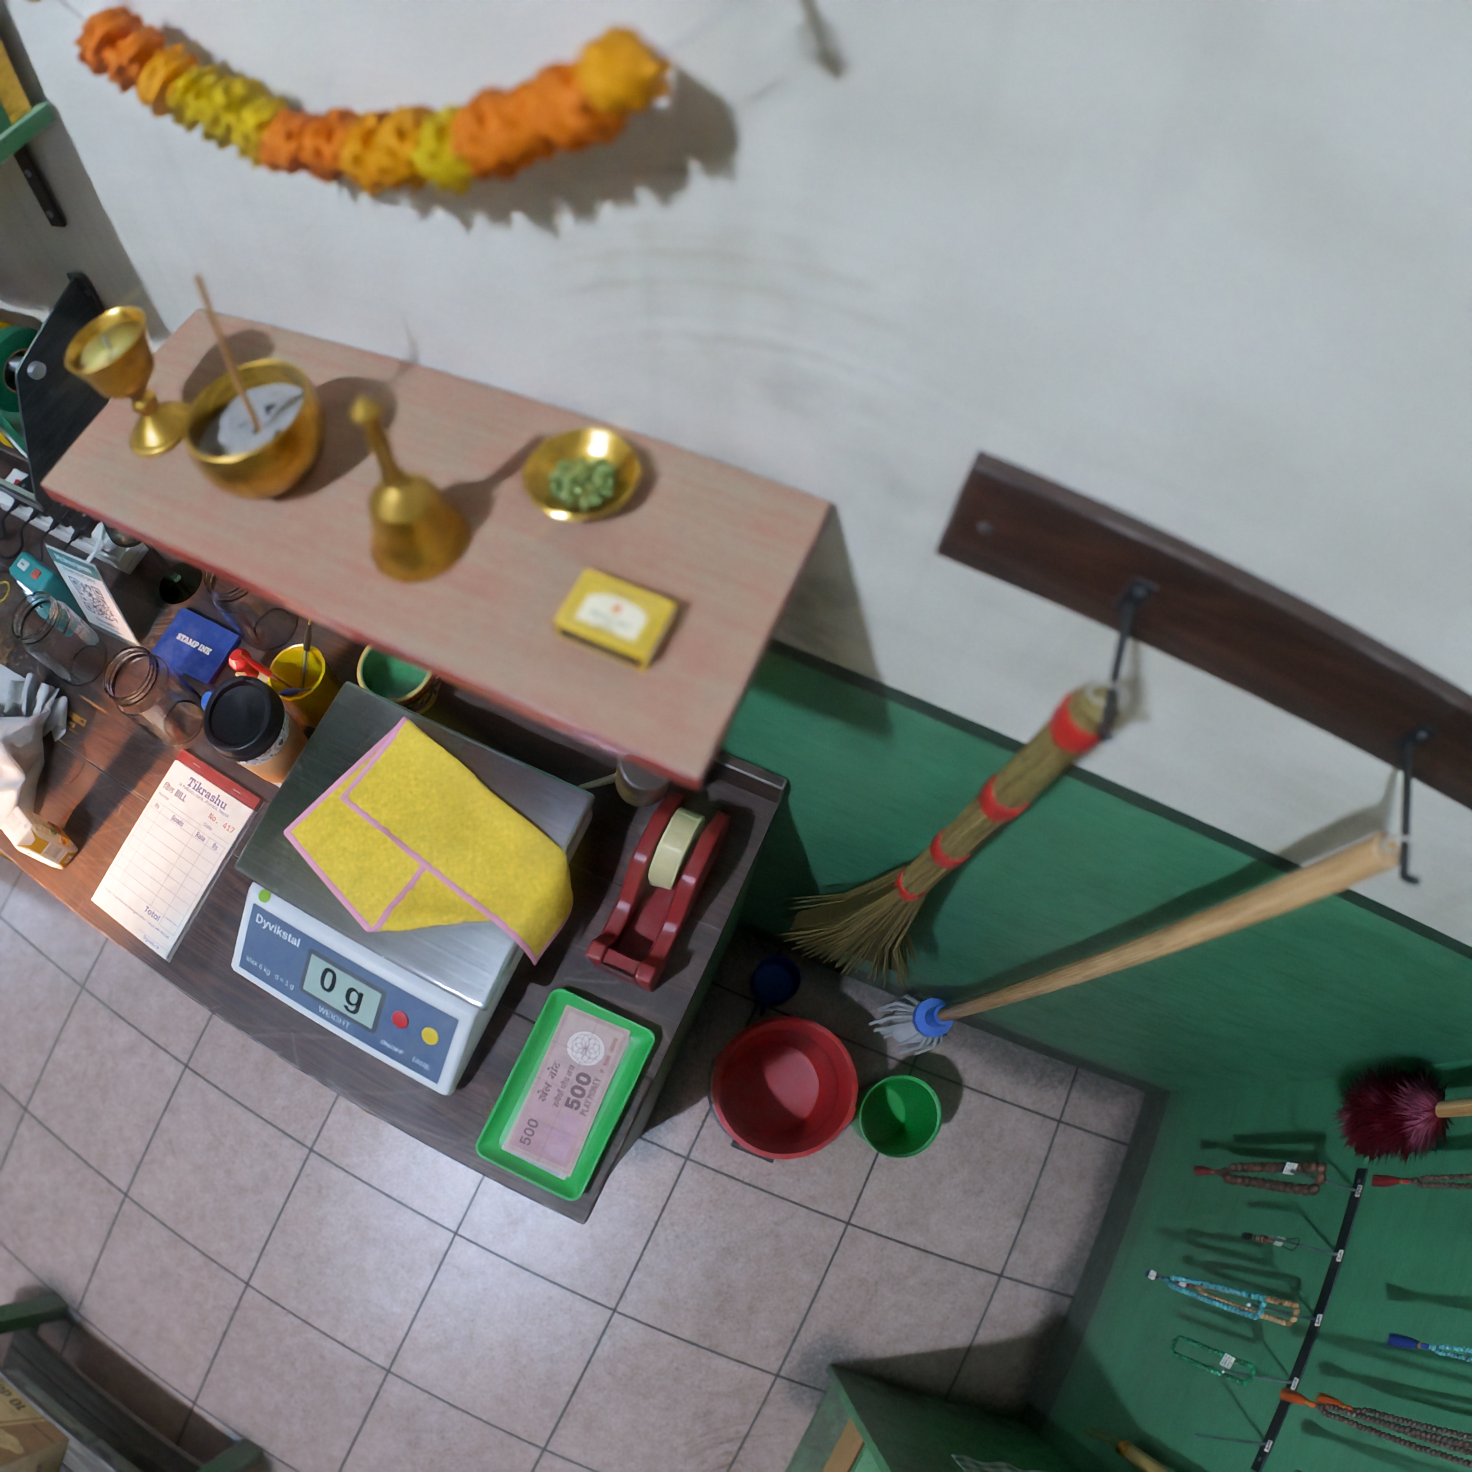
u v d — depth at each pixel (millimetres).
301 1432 1272
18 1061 1527
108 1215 1416
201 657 982
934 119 273
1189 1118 1396
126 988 1621
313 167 337
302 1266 1422
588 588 449
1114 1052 1403
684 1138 1573
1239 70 202
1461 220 198
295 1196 1480
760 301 392
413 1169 1522
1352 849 421
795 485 504
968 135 274
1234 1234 1082
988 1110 1603
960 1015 1159
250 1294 1386
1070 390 359
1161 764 584
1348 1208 864
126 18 292
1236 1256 1046
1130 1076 1531
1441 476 287
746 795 950
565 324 458
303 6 305
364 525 481
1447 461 280
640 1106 818
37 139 436
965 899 1011
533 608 461
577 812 822
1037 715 604
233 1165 1493
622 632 439
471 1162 785
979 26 233
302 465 461
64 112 405
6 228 554
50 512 1016
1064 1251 1483
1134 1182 1468
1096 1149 1568
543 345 481
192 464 500
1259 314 279
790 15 256
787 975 1706
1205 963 871
